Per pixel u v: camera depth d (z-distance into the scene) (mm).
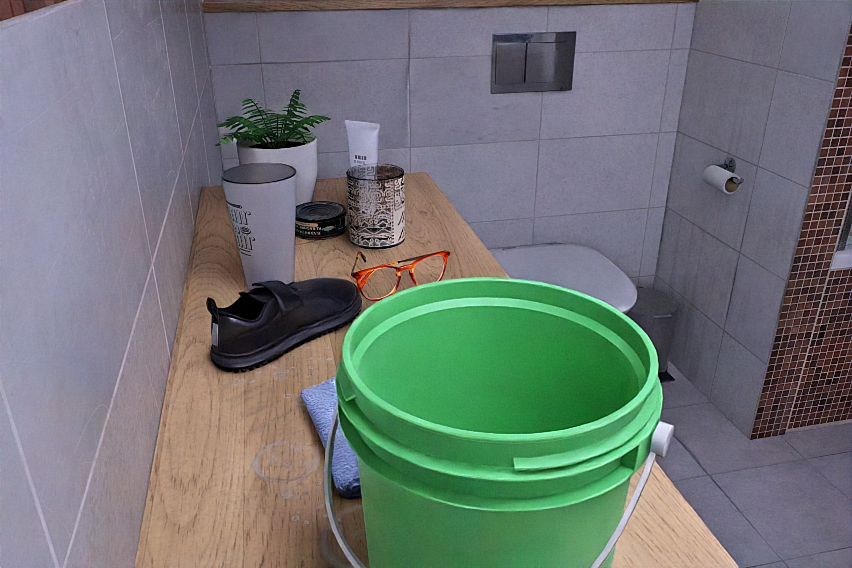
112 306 523
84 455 417
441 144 2089
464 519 344
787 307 1856
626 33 2071
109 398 487
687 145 2198
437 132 2071
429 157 2098
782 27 1753
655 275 2477
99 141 534
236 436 638
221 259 996
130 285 593
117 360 521
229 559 511
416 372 471
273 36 1861
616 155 2232
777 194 1829
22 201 356
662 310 2213
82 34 515
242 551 517
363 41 1917
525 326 470
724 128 2012
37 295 364
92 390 448
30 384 342
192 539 528
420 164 2101
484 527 344
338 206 1101
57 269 402
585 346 447
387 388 453
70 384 404
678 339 2358
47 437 358
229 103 1908
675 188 2286
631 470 352
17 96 365
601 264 2032
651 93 2169
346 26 1891
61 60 453
